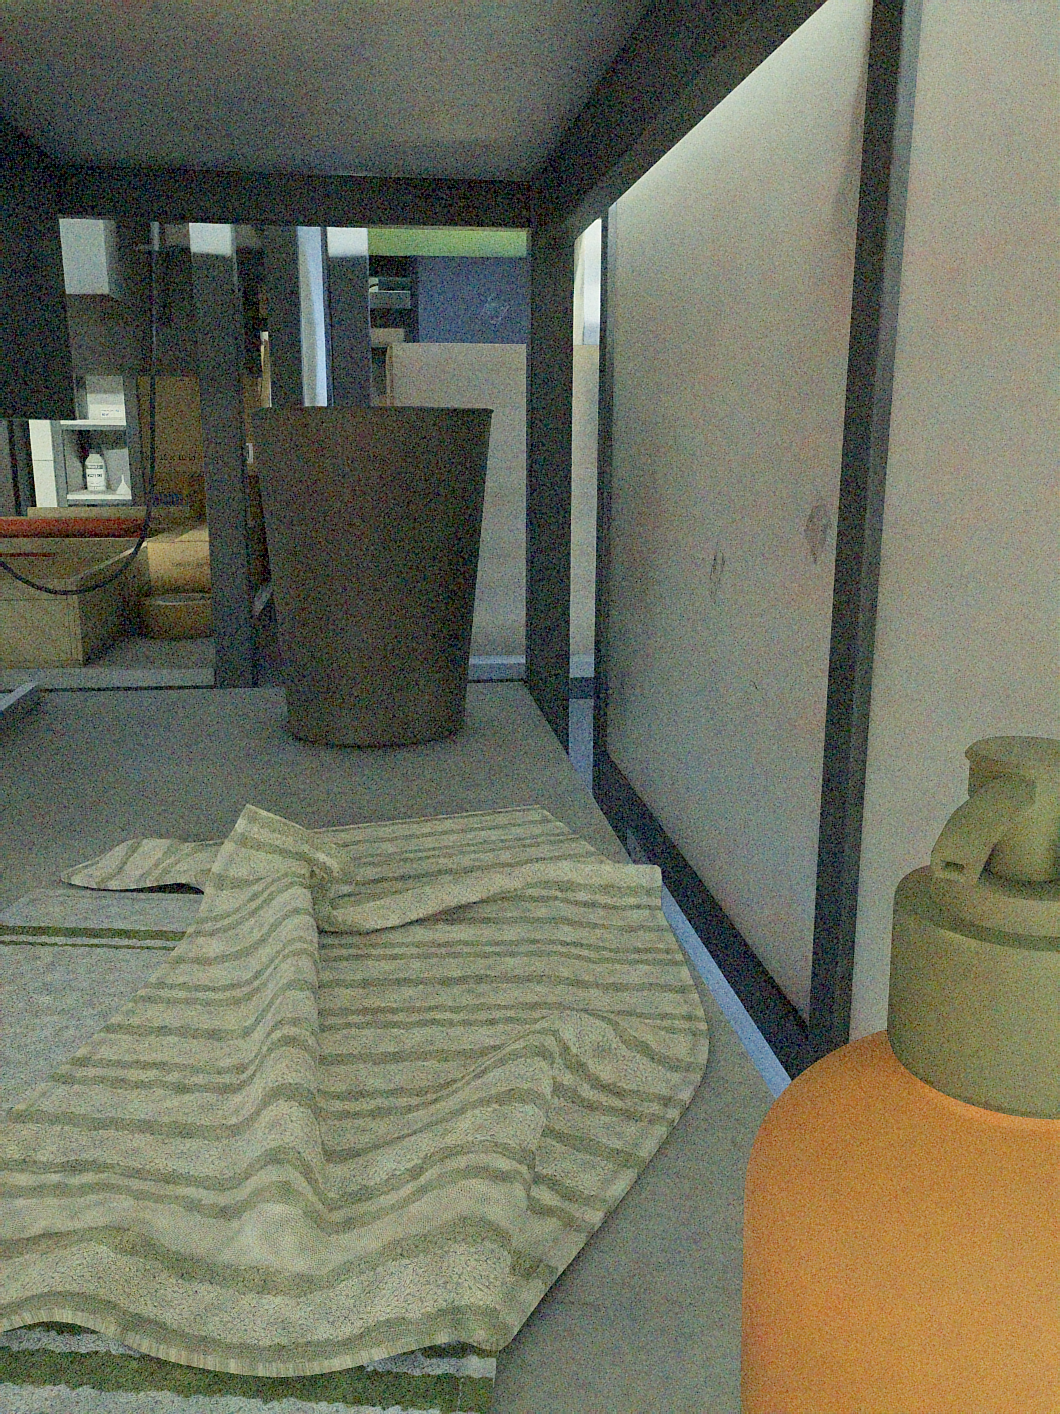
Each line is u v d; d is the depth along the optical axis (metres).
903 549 0.600
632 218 1.191
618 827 1.416
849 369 0.639
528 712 1.236
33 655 1.451
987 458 0.517
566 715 1.361
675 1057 0.545
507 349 1.471
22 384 1.040
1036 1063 0.174
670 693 1.082
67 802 0.934
